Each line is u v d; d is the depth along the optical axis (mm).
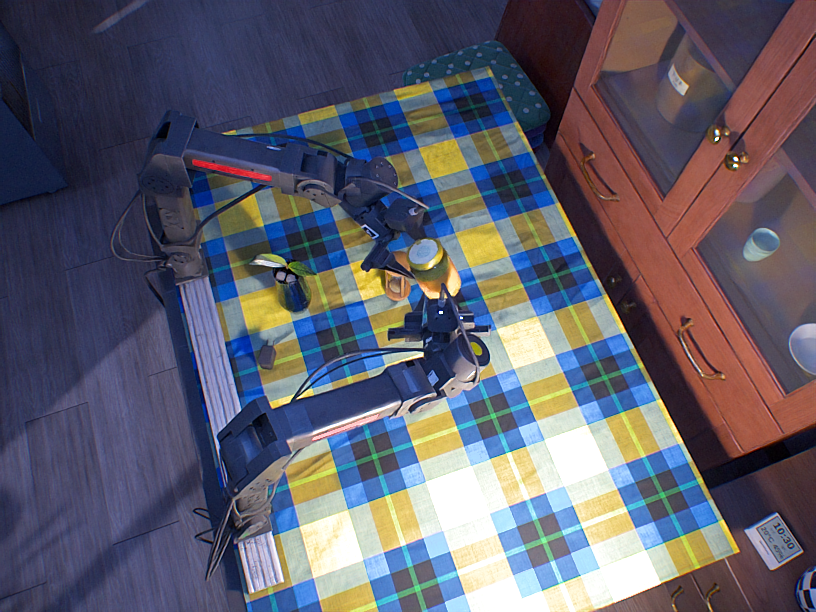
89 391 2045
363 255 1467
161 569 1839
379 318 1405
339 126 1615
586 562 1212
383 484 1262
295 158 1055
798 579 1391
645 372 1368
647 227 1467
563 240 1496
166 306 1408
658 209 1404
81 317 2147
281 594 1178
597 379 1360
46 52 2613
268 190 1533
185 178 1042
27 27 2666
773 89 1010
